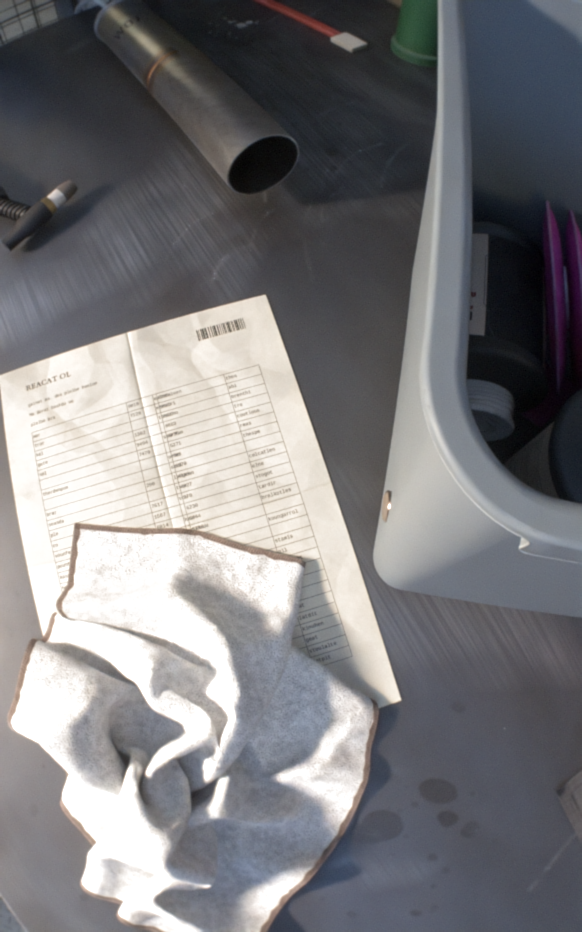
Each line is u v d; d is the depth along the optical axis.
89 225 0.448
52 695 0.304
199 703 0.328
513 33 0.229
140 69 0.434
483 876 0.306
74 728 0.291
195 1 0.572
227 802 0.297
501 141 0.309
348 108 0.496
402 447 0.264
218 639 0.317
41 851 0.308
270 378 0.406
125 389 0.403
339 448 0.393
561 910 0.292
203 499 0.381
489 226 0.331
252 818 0.300
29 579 0.365
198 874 0.275
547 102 0.267
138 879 0.300
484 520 0.144
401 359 0.413
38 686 0.308
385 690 0.347
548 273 0.291
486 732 0.338
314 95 0.501
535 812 0.319
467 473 0.114
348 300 0.426
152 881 0.285
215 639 0.317
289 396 0.402
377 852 0.315
